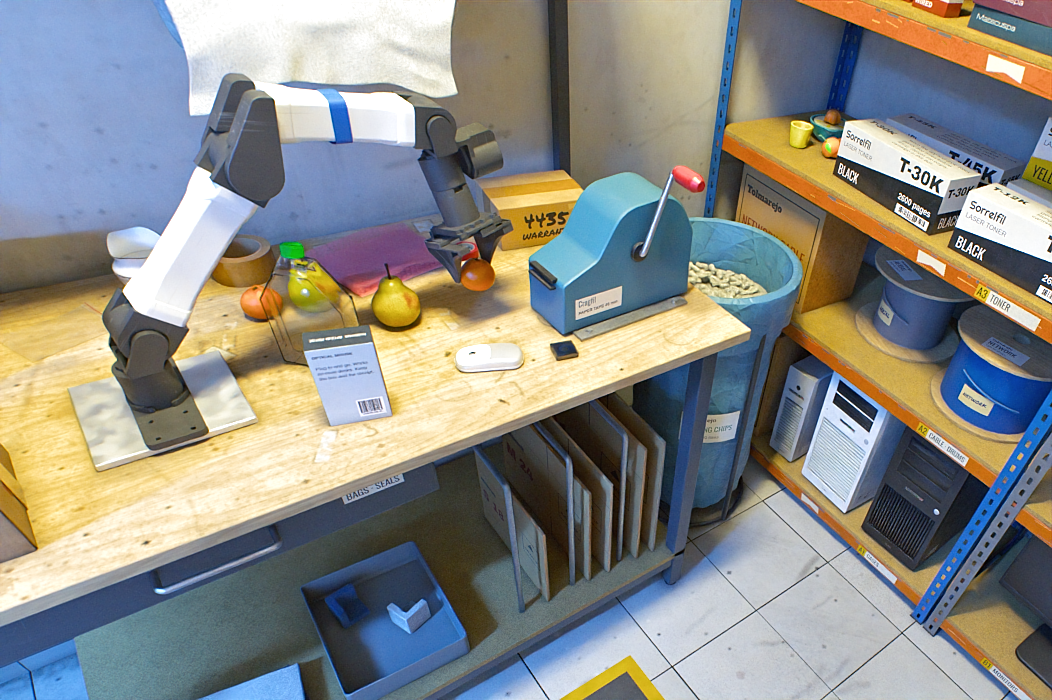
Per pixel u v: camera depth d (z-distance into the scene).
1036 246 1.309
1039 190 1.422
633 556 1.787
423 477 1.078
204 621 1.508
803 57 1.877
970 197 1.370
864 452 1.901
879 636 1.897
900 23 1.310
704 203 1.982
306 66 0.903
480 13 1.300
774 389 2.145
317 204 1.325
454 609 1.609
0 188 1.038
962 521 1.991
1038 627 1.851
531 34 1.382
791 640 1.852
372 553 1.688
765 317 1.566
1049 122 1.376
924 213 1.475
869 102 1.967
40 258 1.116
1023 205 1.349
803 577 2.009
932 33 1.271
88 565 0.785
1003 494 1.547
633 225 1.159
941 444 1.634
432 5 0.966
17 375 0.979
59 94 1.016
